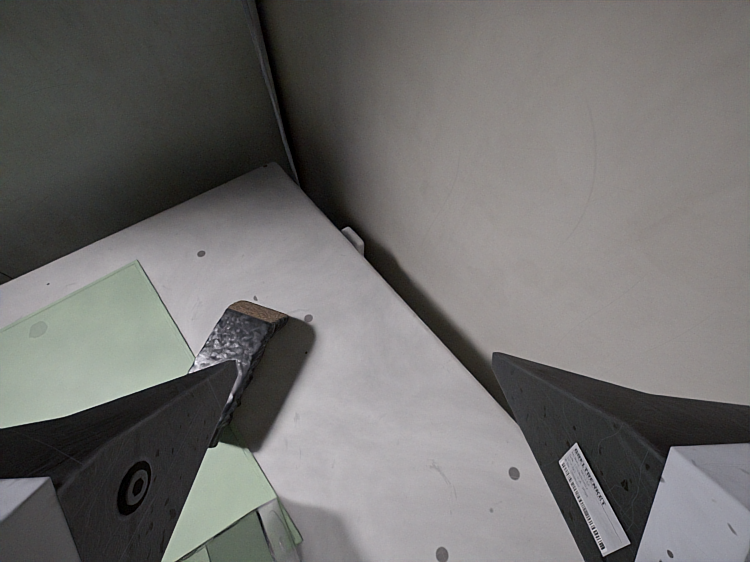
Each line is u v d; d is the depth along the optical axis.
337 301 0.456
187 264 0.473
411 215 0.489
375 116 0.426
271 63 0.583
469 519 0.340
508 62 0.253
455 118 0.324
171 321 0.428
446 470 0.361
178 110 0.518
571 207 0.278
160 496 0.065
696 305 0.241
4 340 0.404
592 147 0.239
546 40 0.225
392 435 0.376
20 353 0.398
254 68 0.546
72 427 0.057
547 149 0.267
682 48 0.176
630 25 0.187
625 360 0.321
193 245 0.490
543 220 0.307
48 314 0.424
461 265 0.456
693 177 0.202
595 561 0.062
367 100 0.421
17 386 0.379
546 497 0.353
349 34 0.380
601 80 0.213
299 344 0.423
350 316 0.446
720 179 0.193
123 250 0.479
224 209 0.527
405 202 0.482
